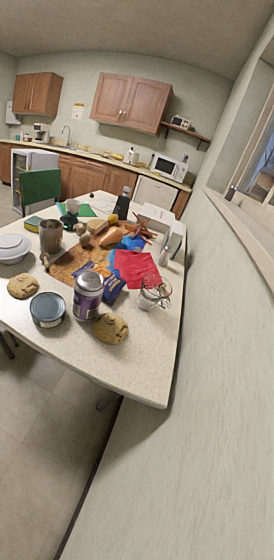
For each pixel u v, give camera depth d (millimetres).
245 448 115
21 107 2038
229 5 394
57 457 552
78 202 748
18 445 533
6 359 829
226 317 296
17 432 576
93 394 854
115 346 372
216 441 157
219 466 125
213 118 1754
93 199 1075
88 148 2332
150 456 265
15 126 2539
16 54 1544
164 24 810
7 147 2284
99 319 403
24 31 975
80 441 643
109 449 529
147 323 448
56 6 636
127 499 216
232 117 909
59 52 1594
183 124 1810
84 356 333
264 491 66
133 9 679
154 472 217
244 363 194
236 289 301
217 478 115
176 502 130
